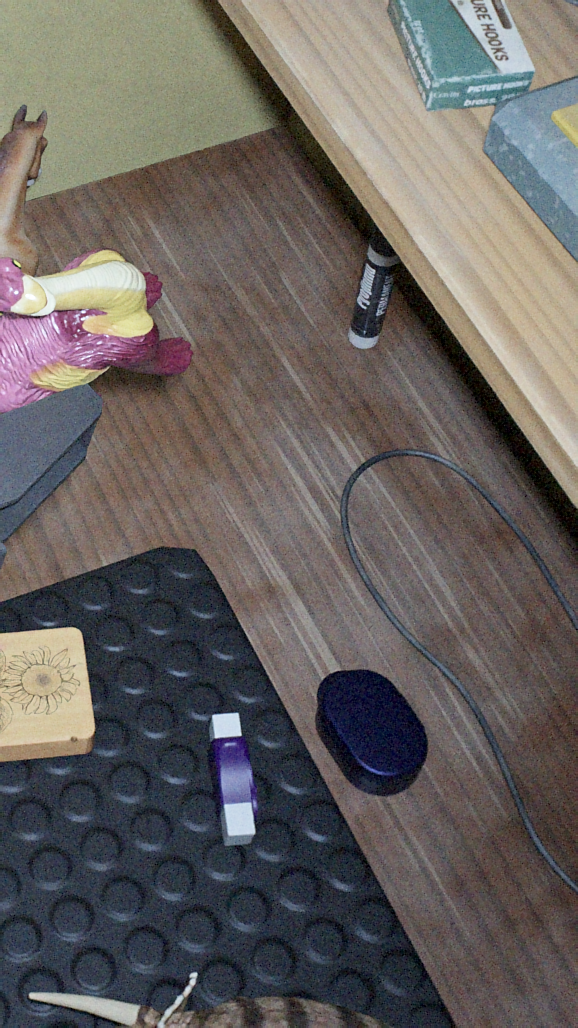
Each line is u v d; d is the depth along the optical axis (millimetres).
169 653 909
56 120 1117
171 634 915
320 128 634
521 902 829
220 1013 724
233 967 808
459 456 986
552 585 930
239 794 823
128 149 1167
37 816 855
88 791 863
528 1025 794
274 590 935
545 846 845
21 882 835
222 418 1005
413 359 1029
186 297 1061
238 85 1157
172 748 876
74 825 852
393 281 986
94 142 1148
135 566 941
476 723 886
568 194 564
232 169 1126
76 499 974
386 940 815
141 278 579
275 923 821
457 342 1065
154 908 826
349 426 1000
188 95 1146
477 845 846
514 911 826
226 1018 720
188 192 1115
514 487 972
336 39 649
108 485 979
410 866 841
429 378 1020
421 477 978
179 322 1050
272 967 808
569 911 826
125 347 586
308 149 1188
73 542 956
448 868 840
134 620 921
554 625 919
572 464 534
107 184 1121
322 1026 708
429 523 959
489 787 864
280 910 824
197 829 850
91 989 804
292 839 846
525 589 932
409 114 624
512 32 624
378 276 977
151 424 1004
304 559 947
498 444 990
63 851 844
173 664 905
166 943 816
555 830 850
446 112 624
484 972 809
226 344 1039
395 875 838
